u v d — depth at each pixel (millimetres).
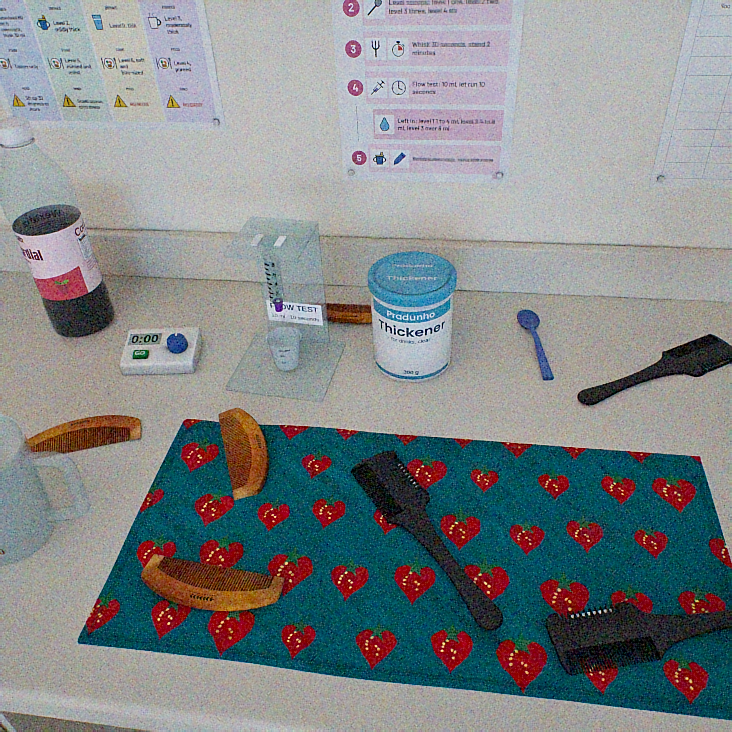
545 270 924
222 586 612
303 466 726
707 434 738
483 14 755
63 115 900
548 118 818
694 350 838
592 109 804
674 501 671
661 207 868
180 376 848
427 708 532
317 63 815
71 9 813
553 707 529
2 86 886
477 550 638
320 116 855
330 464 727
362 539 653
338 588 614
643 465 707
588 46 762
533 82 794
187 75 844
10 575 640
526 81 795
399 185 899
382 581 618
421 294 747
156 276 1021
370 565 631
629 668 549
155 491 709
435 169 876
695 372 805
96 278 894
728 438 732
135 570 638
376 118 845
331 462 729
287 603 605
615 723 518
